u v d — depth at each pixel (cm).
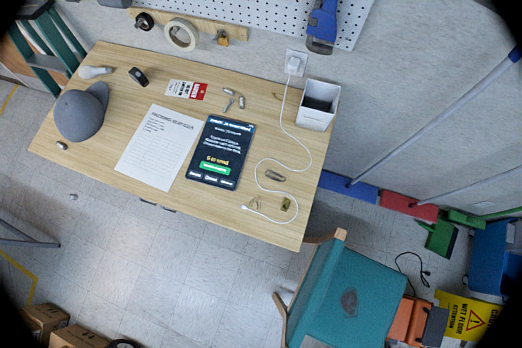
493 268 124.5
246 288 154.6
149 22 77.1
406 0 49.3
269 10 62.0
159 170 82.1
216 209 77.8
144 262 160.1
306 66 80.5
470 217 135.6
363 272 112.0
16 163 184.2
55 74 155.5
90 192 175.8
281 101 90.0
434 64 61.8
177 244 163.7
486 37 48.2
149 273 157.8
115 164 83.1
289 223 76.1
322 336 103.9
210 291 154.2
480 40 49.7
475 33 48.8
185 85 92.6
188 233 166.0
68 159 84.0
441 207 155.4
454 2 44.8
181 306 151.3
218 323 148.0
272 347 143.0
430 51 58.7
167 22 78.6
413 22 53.4
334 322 105.7
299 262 159.2
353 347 102.0
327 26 56.2
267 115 88.2
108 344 138.4
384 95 80.4
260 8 62.2
